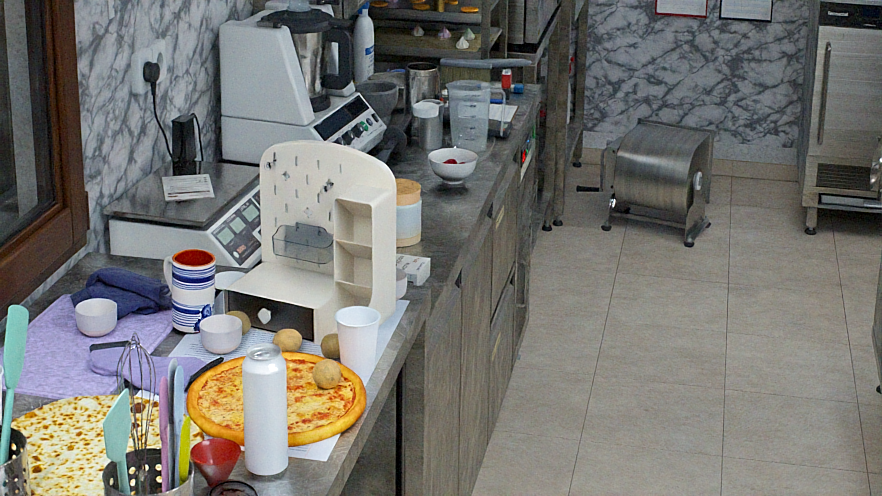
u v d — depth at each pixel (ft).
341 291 8.755
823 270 18.178
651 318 16.780
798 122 20.953
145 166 10.786
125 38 10.240
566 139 20.477
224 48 11.884
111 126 10.116
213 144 12.232
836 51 18.258
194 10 11.551
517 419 14.525
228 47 11.869
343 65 12.130
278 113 11.886
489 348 12.713
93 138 9.833
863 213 20.074
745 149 21.230
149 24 10.656
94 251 9.985
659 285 17.656
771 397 15.045
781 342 16.253
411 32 15.934
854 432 14.389
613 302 17.172
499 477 13.503
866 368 15.690
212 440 7.201
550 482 13.437
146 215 9.898
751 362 15.781
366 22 14.232
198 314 8.642
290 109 11.839
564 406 14.792
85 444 7.384
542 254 18.484
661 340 16.247
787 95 20.870
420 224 10.688
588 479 13.497
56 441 7.417
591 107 21.496
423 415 9.534
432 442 10.187
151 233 9.972
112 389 7.987
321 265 8.971
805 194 19.081
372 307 8.584
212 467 6.989
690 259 18.427
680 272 18.035
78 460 7.254
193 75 11.640
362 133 12.402
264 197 9.009
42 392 7.936
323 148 8.735
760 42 20.724
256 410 7.085
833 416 14.687
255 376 7.030
